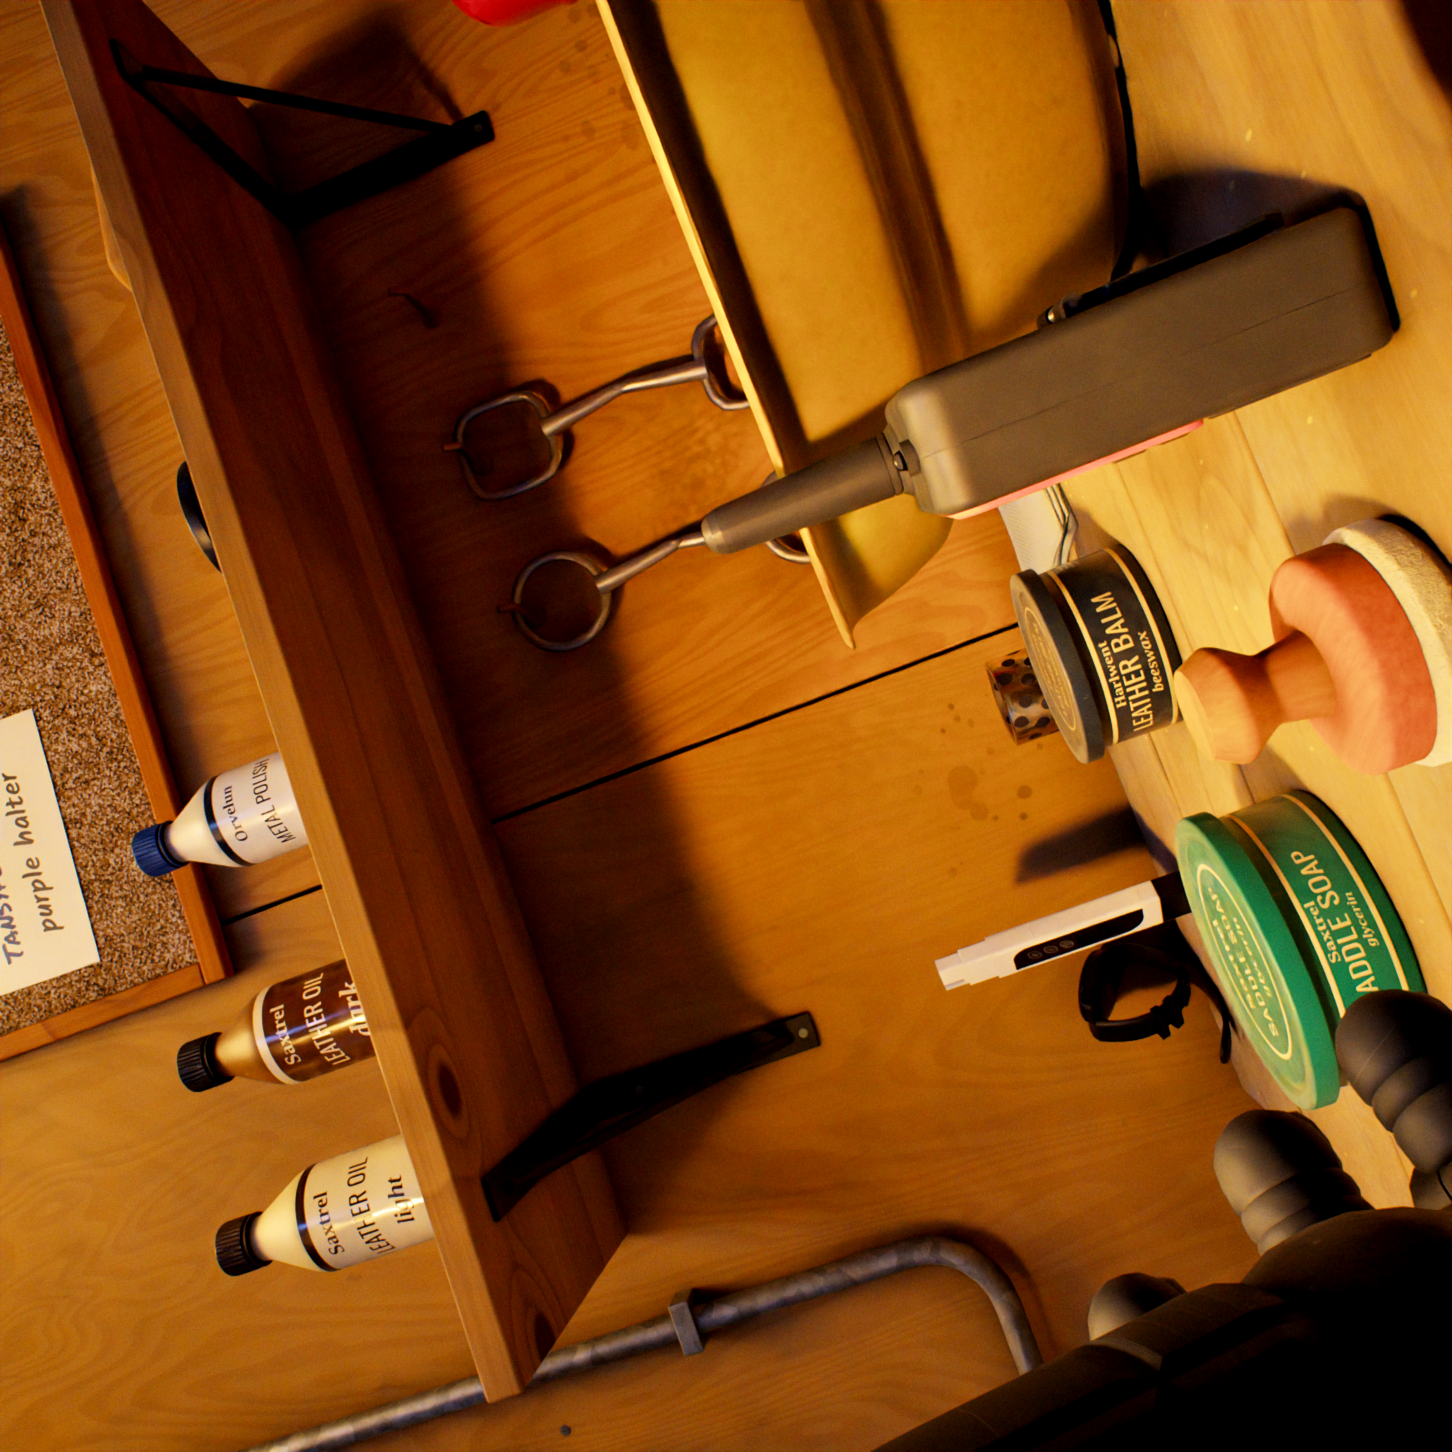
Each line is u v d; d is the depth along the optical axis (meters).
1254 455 0.364
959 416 0.257
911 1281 0.820
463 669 0.892
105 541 0.941
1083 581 0.551
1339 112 0.249
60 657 0.932
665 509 0.876
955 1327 0.814
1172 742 0.616
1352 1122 0.544
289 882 0.902
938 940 0.830
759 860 0.852
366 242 0.923
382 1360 0.871
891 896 0.837
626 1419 0.843
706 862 0.857
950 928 0.830
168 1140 0.905
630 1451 0.841
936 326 0.333
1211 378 0.253
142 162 0.715
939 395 0.257
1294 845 0.408
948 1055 0.825
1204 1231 0.795
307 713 0.662
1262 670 0.294
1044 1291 0.807
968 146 0.322
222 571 0.669
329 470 0.824
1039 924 0.713
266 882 0.905
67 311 0.957
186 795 0.918
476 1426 0.858
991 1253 0.813
